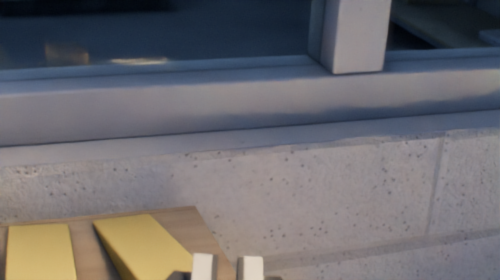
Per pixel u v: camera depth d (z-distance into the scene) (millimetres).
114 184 673
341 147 737
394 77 779
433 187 790
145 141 705
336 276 786
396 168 766
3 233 607
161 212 659
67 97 675
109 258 590
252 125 744
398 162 764
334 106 767
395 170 766
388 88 780
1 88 667
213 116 728
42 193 654
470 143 787
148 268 543
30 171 646
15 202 648
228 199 715
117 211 682
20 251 563
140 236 600
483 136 790
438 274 832
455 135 779
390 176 766
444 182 792
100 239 613
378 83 775
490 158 803
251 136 732
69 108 679
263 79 734
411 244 807
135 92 695
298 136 740
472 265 845
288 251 756
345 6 735
